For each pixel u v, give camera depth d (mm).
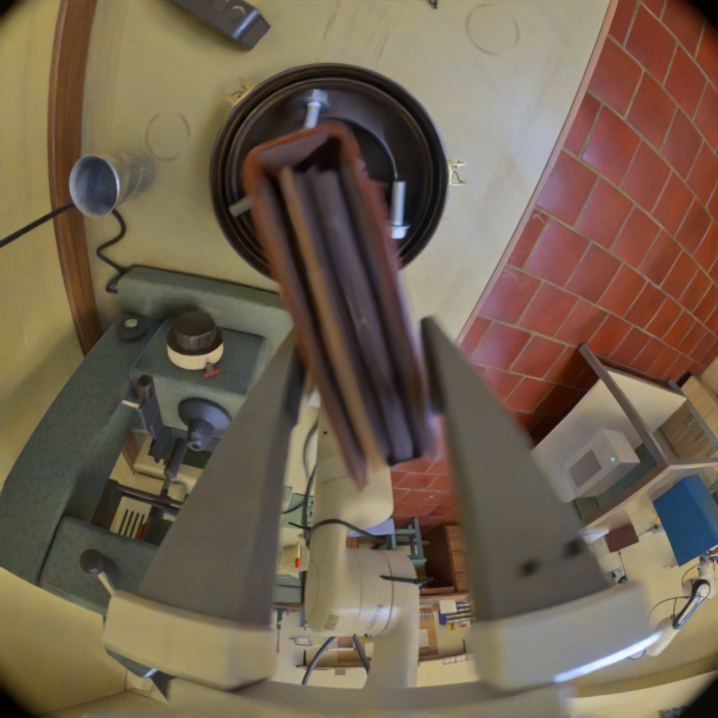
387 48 220
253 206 62
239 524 51
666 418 1646
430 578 235
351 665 2022
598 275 1218
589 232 1090
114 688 376
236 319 368
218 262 363
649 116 728
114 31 171
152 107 238
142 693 447
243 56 219
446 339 85
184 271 368
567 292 1283
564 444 1690
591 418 1538
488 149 283
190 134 265
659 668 1053
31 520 148
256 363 344
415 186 313
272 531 58
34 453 185
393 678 186
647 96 677
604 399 1435
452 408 67
